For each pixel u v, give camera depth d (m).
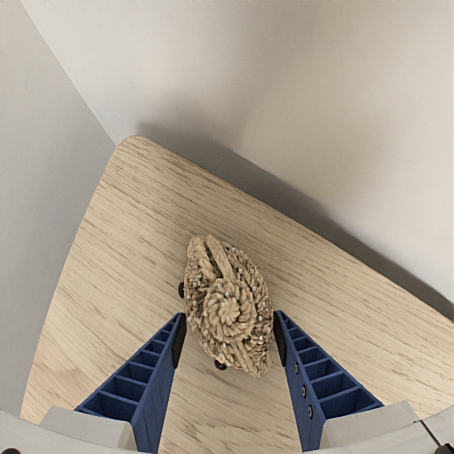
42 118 0.203
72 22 0.136
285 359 0.116
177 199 0.177
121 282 0.167
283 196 0.207
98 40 0.144
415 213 0.127
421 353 0.154
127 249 0.172
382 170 0.118
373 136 0.104
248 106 0.136
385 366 0.154
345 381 0.084
